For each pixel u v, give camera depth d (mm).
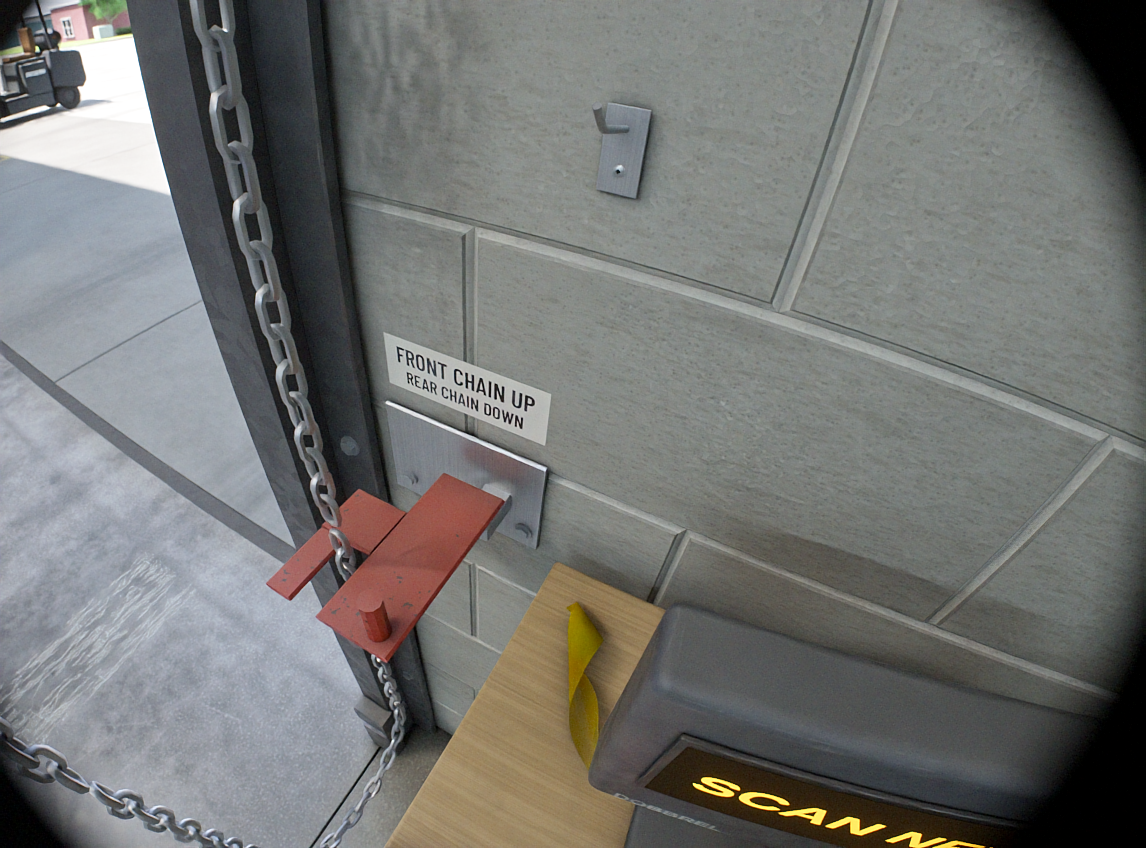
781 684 177
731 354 313
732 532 394
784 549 380
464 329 402
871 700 172
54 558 1360
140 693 1122
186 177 341
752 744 178
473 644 752
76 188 3883
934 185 214
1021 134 185
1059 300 211
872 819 183
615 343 347
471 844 293
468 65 282
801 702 172
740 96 233
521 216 325
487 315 382
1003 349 237
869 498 323
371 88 317
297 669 1234
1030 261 210
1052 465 253
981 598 321
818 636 416
